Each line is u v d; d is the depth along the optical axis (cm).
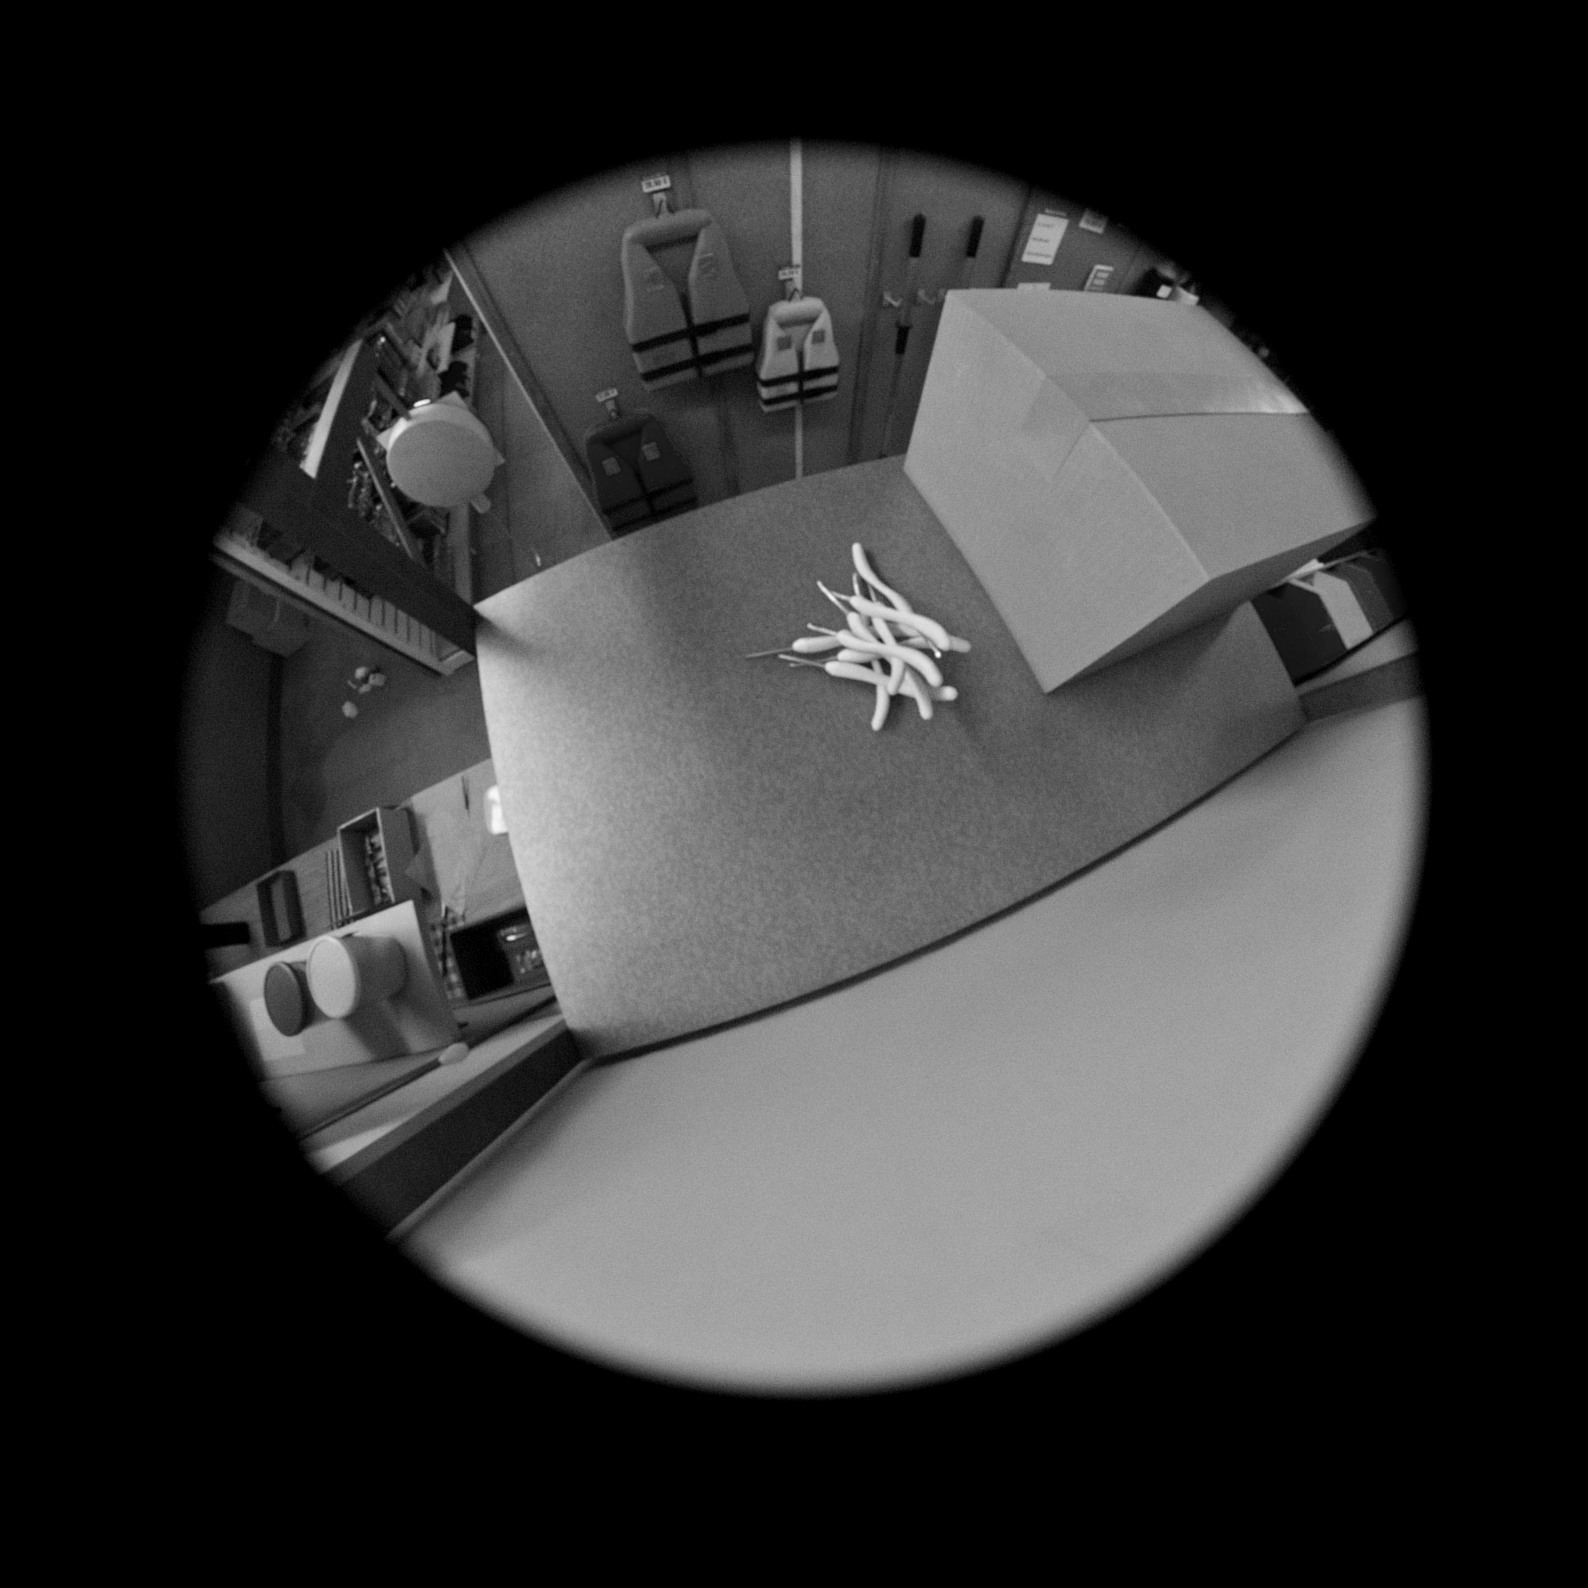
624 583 40.3
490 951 105.2
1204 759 36.5
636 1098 24.6
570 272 74.5
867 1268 8.5
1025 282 106.3
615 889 34.8
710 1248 10.6
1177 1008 13.5
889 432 165.1
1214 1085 9.1
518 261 66.2
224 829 154.6
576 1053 31.9
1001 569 36.1
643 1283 9.3
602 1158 17.8
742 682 38.1
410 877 104.9
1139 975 17.2
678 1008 32.9
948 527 40.7
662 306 87.2
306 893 107.5
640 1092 25.4
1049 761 36.6
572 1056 31.2
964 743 36.9
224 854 151.0
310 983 40.8
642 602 39.8
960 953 31.7
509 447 248.6
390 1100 32.1
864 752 36.8
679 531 41.4
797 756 36.8
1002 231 88.3
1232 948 14.7
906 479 42.6
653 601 39.8
